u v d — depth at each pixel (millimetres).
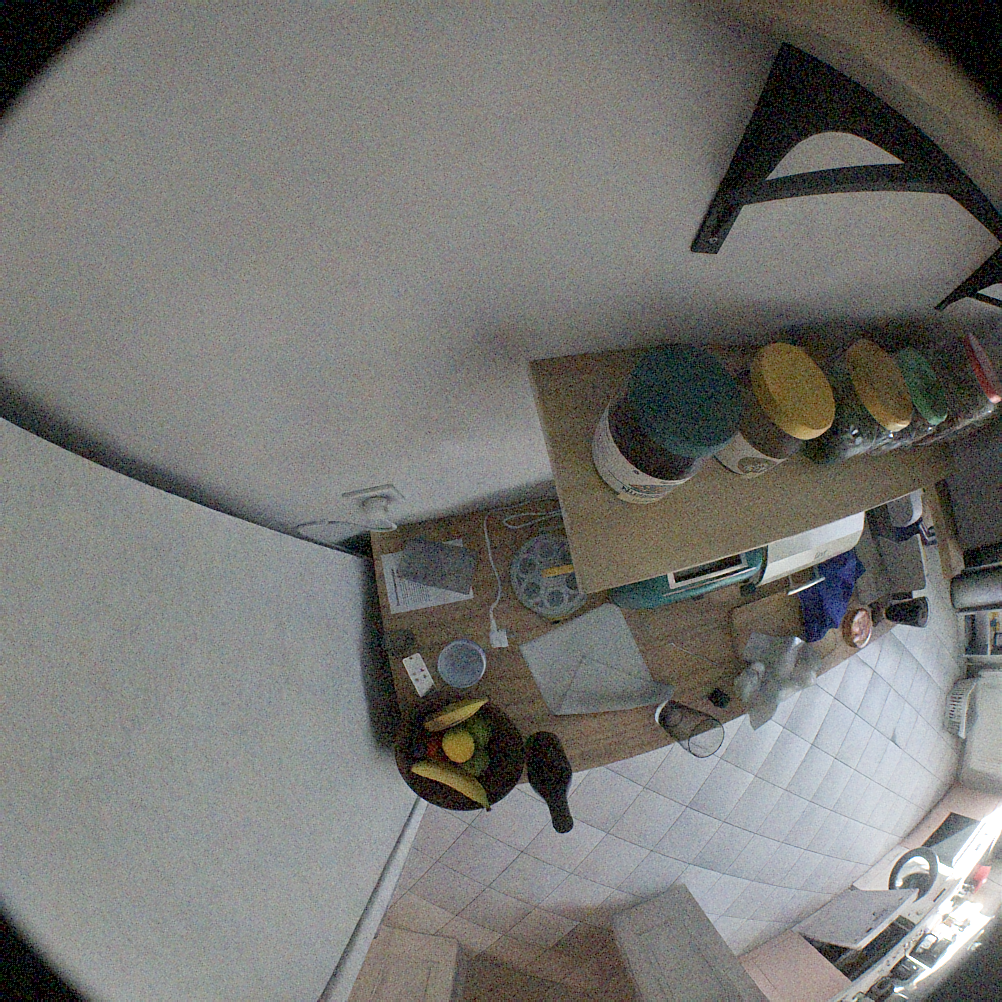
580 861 1331
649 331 289
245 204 114
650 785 1423
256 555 412
